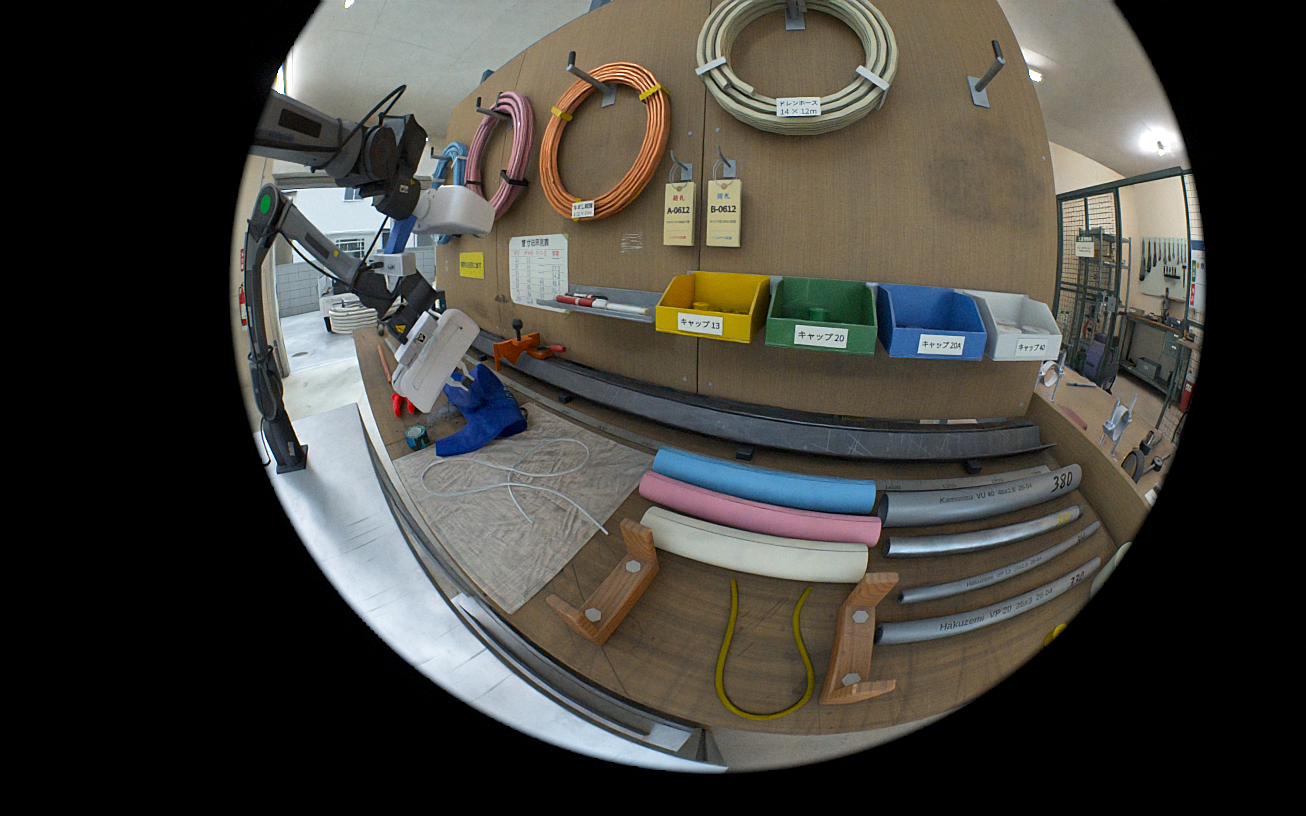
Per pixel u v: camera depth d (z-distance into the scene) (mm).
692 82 549
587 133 654
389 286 4690
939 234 428
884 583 127
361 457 163
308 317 1825
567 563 199
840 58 442
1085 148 1251
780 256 532
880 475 357
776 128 461
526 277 780
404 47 775
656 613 158
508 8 984
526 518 244
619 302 659
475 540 177
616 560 220
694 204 556
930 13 344
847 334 363
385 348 584
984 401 411
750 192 537
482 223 301
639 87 544
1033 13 432
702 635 136
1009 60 293
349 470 122
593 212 597
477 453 331
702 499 298
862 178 466
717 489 333
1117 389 932
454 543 156
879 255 471
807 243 513
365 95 917
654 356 646
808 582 196
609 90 606
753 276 541
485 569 145
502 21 1084
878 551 218
